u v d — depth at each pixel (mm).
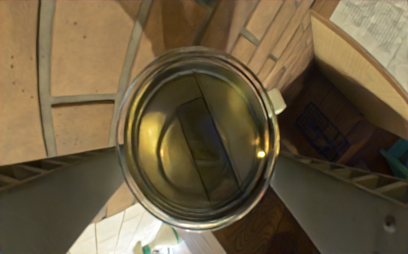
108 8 97
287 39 349
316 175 51
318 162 64
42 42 79
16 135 91
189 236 469
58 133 125
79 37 95
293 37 366
